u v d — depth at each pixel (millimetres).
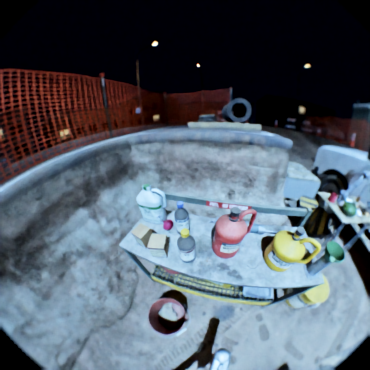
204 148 1243
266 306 647
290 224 1483
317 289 421
